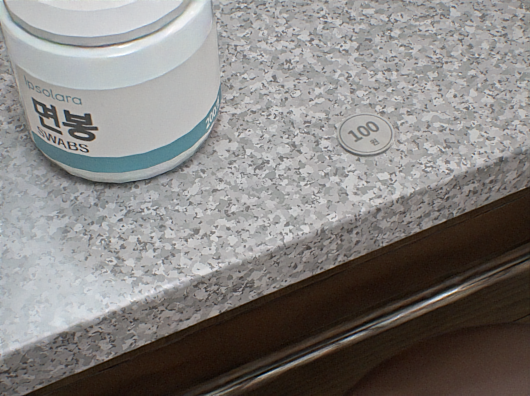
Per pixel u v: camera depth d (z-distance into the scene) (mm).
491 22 502
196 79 420
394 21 505
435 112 466
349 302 1301
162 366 1217
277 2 515
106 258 420
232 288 428
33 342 397
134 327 417
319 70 485
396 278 1311
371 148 451
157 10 391
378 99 472
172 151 434
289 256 430
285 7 513
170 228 429
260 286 435
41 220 433
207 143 458
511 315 1313
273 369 1077
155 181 445
